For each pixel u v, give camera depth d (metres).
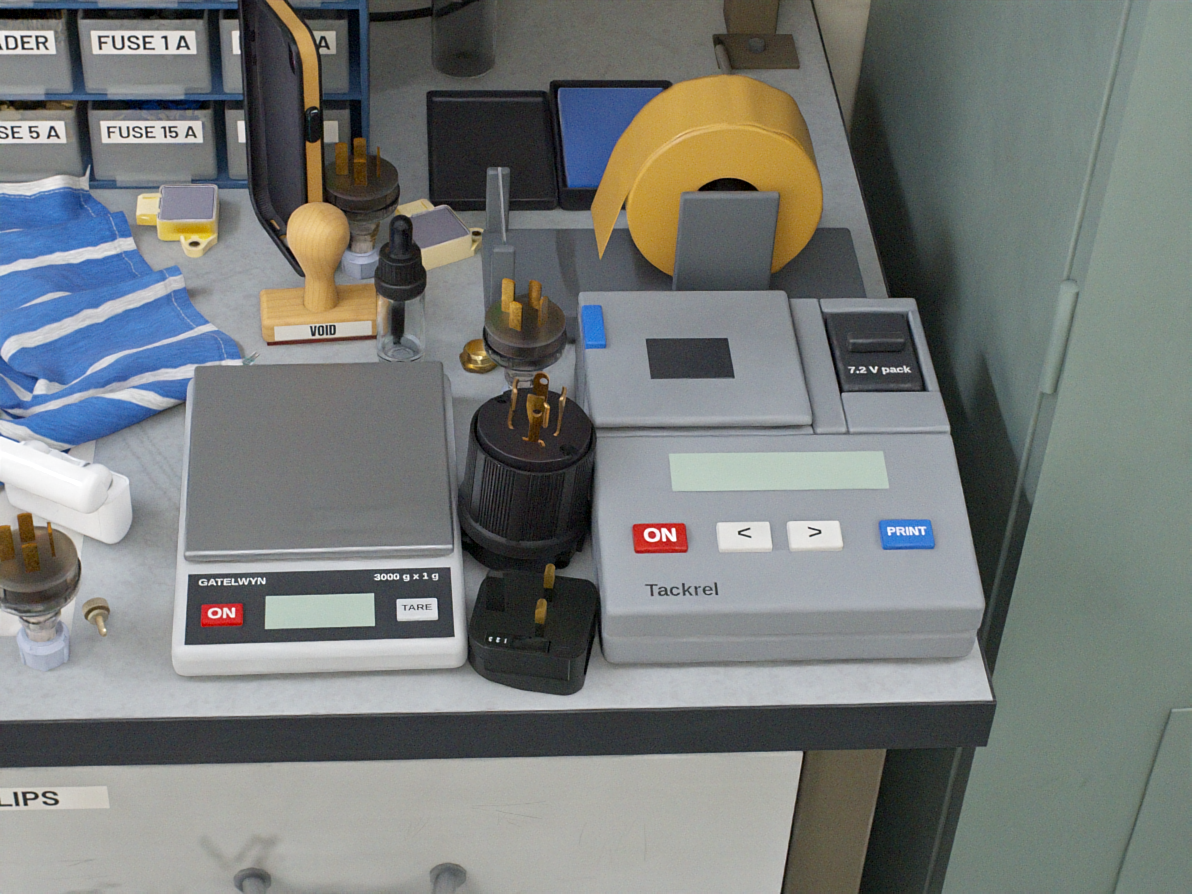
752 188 1.228
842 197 1.347
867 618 1.053
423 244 1.272
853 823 1.194
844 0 1.523
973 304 1.249
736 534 1.065
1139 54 0.975
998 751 1.265
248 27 1.233
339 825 1.146
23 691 1.041
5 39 1.250
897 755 1.450
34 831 1.133
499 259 1.196
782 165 1.185
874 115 1.498
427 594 1.066
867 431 1.114
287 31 1.170
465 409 1.195
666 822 1.161
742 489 1.085
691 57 1.449
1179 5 0.960
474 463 1.076
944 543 1.073
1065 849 1.326
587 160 1.338
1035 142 1.124
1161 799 1.299
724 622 1.048
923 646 1.068
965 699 1.064
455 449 1.173
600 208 1.233
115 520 1.097
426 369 1.171
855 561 1.064
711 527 1.071
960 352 1.278
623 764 1.130
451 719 1.046
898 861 1.450
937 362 1.333
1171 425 1.115
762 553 1.064
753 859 1.186
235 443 1.124
